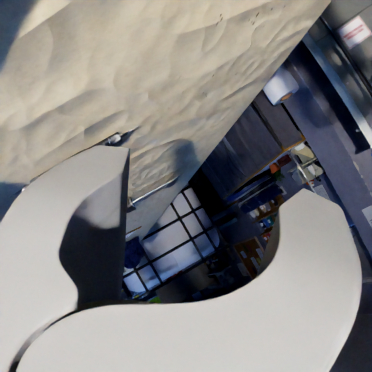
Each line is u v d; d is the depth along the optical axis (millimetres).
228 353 73
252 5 286
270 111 2470
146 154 540
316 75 2228
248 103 577
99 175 122
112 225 132
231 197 3426
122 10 212
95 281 133
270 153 2559
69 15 190
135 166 569
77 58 234
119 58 263
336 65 1528
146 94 348
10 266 83
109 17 212
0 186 350
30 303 76
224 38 320
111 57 256
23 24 175
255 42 363
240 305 83
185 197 3852
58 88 254
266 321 80
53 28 193
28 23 177
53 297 78
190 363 70
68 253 101
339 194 2385
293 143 2446
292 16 345
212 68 371
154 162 611
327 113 2177
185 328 77
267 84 2185
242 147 2853
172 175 802
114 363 68
